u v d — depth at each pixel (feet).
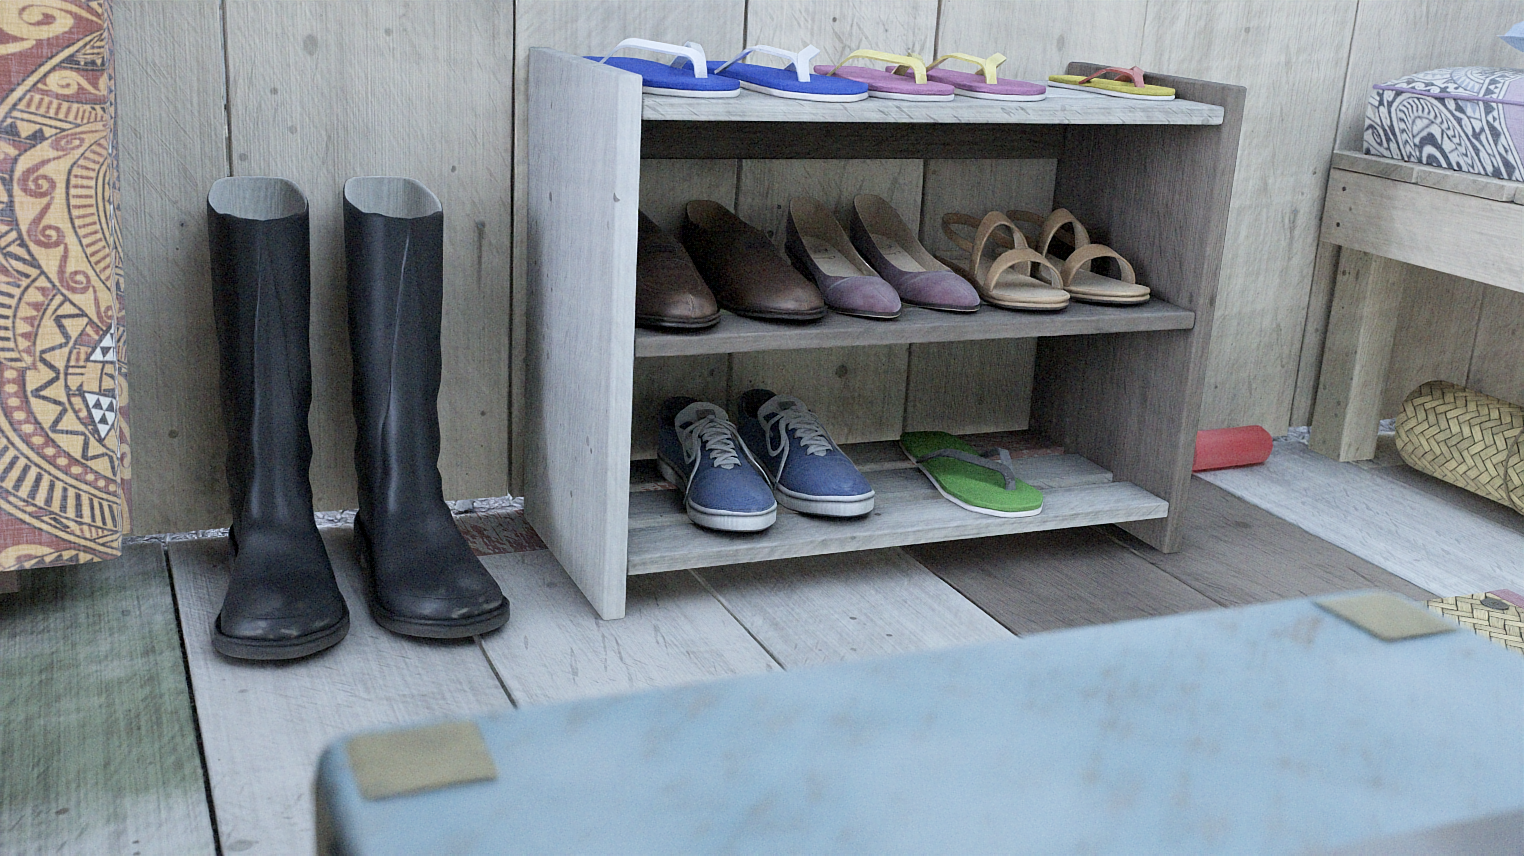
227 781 4.019
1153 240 5.871
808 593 5.383
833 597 5.362
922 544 5.886
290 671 4.617
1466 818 1.661
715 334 4.951
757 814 1.584
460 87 5.396
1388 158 6.715
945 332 5.274
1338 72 6.859
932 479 5.932
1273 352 7.172
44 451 4.494
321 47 5.183
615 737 1.719
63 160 4.316
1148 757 1.745
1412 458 6.998
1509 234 6.104
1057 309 5.474
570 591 5.286
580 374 5.125
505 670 4.698
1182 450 5.819
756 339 5.002
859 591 5.425
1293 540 6.159
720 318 5.065
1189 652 2.018
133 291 5.175
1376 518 6.462
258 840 3.772
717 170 5.856
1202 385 5.767
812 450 5.604
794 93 4.870
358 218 5.002
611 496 4.953
